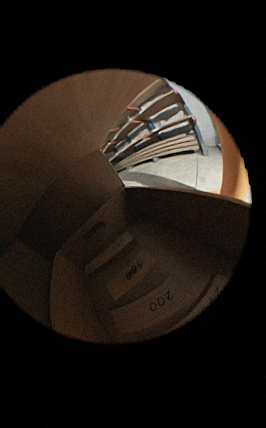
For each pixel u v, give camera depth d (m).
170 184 0.522
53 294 0.066
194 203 0.085
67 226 0.269
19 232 0.155
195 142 0.353
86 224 0.250
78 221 0.286
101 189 0.299
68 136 0.079
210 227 0.063
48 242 0.239
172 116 0.452
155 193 0.165
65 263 0.212
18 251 0.116
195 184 0.327
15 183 0.050
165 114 0.510
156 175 0.790
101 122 0.091
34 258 0.177
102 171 0.283
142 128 1.193
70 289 0.121
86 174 0.260
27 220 0.180
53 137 0.057
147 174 0.976
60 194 0.234
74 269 0.221
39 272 0.145
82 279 0.200
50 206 0.224
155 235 0.222
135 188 0.221
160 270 0.129
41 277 0.133
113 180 0.312
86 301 0.108
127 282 0.126
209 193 0.052
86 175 0.261
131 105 0.554
